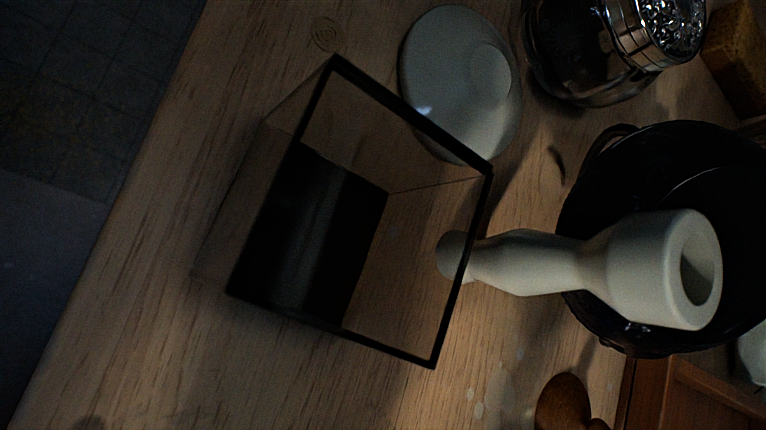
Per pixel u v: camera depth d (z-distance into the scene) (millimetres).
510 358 272
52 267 853
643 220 149
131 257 167
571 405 282
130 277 167
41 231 848
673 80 403
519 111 272
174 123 178
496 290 268
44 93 862
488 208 269
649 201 178
